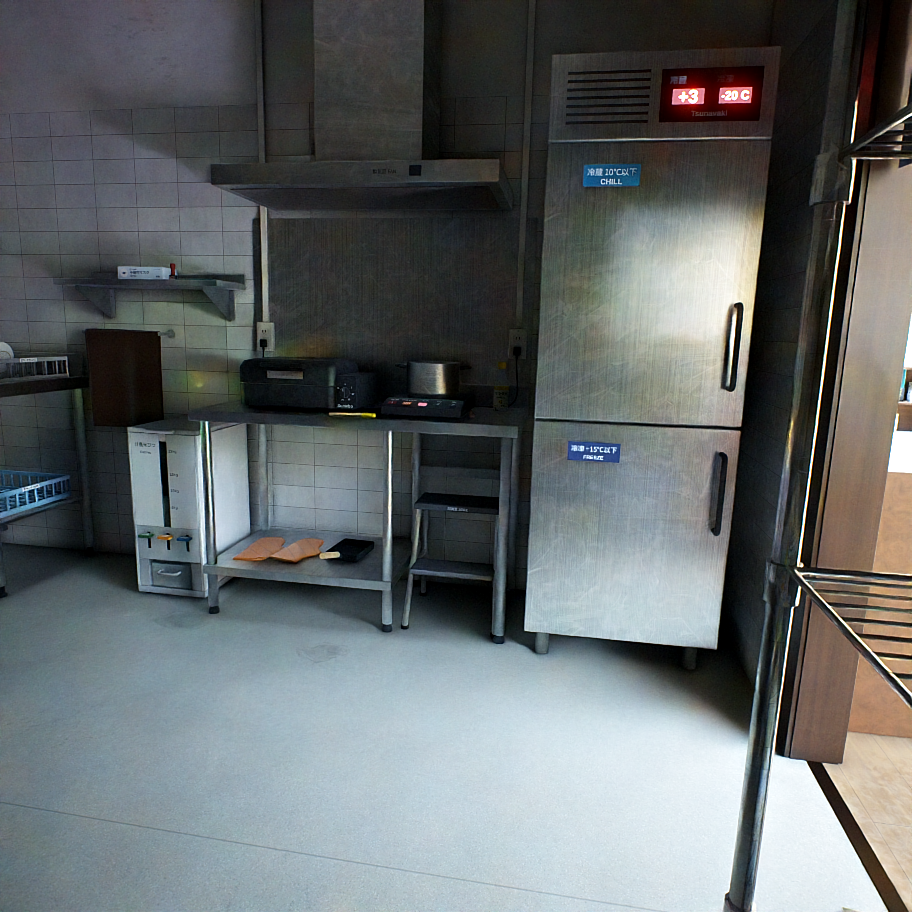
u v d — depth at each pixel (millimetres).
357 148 2323
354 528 2916
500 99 2493
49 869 1318
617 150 1856
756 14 2300
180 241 2811
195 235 2795
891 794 1604
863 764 1717
